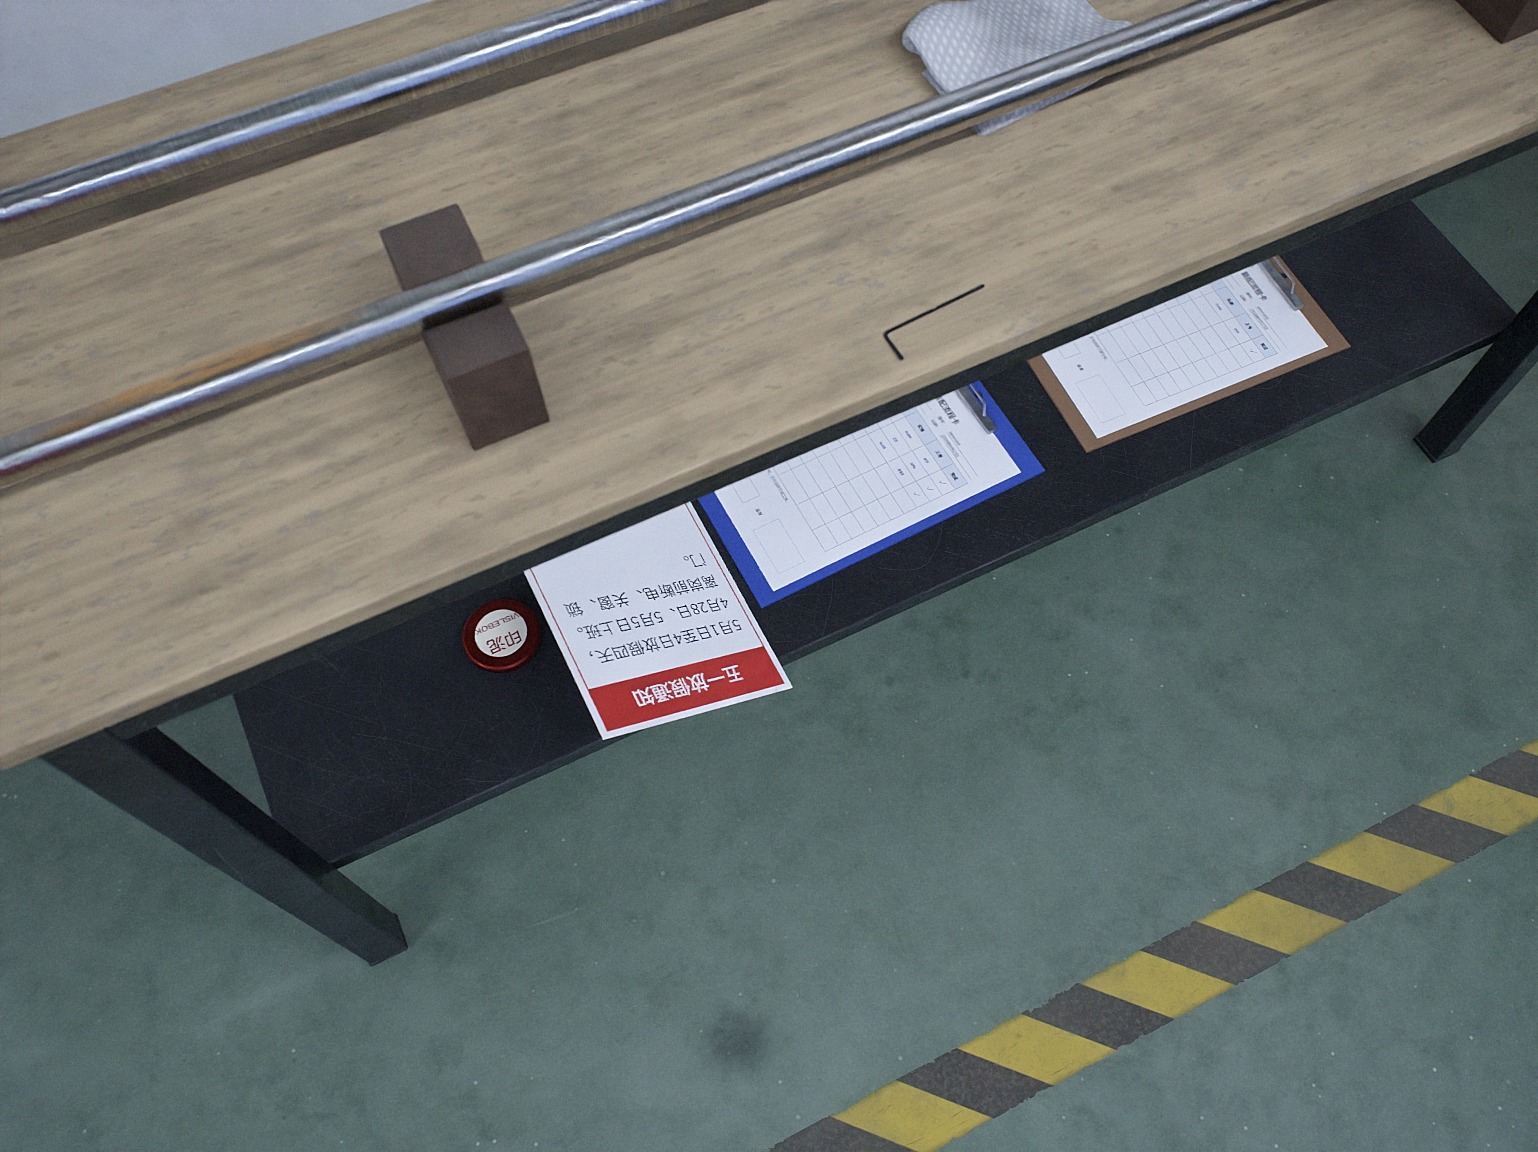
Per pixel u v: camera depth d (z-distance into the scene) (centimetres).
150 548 75.2
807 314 83.0
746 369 81.1
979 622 152.3
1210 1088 129.3
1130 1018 132.1
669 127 90.4
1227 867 139.3
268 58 93.3
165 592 73.9
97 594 73.8
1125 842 140.5
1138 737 145.9
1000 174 88.5
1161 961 134.7
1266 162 89.1
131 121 90.4
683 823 141.3
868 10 95.7
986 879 138.6
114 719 71.7
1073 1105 128.5
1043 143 89.8
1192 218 86.8
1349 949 135.4
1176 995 133.2
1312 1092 129.1
